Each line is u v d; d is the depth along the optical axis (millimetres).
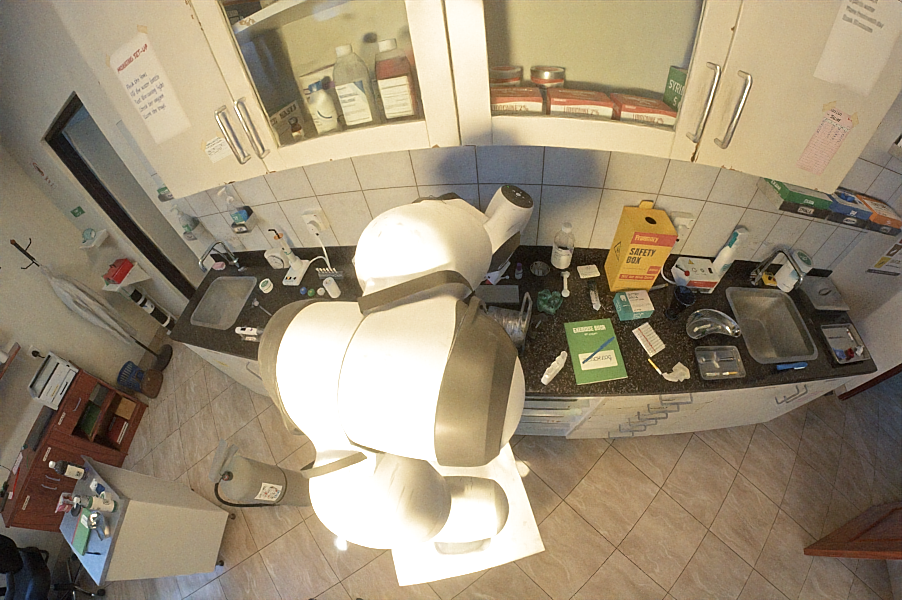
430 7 308
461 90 412
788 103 269
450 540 346
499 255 523
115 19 237
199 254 1391
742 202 720
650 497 1168
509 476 689
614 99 455
